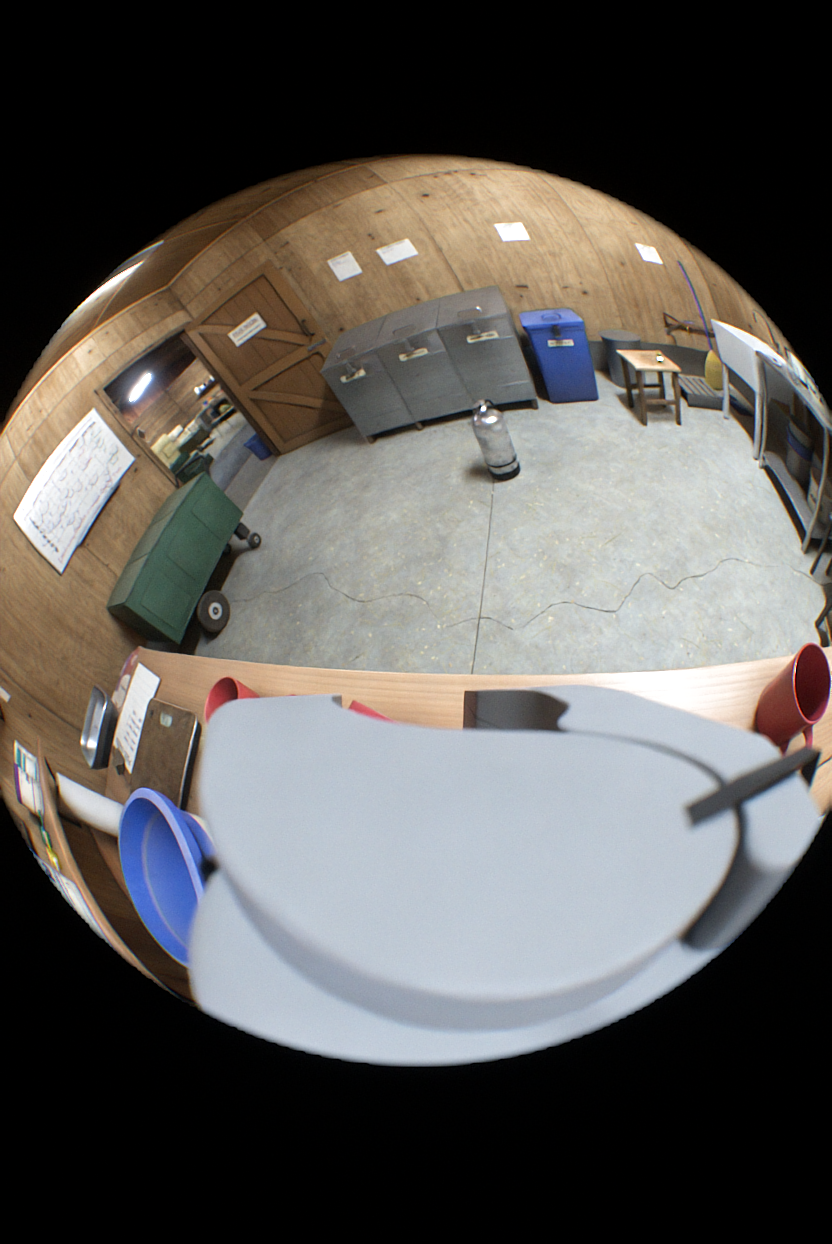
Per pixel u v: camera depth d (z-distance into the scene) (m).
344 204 1.015
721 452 1.361
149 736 0.568
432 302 1.935
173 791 0.460
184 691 0.630
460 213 1.120
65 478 1.321
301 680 0.510
